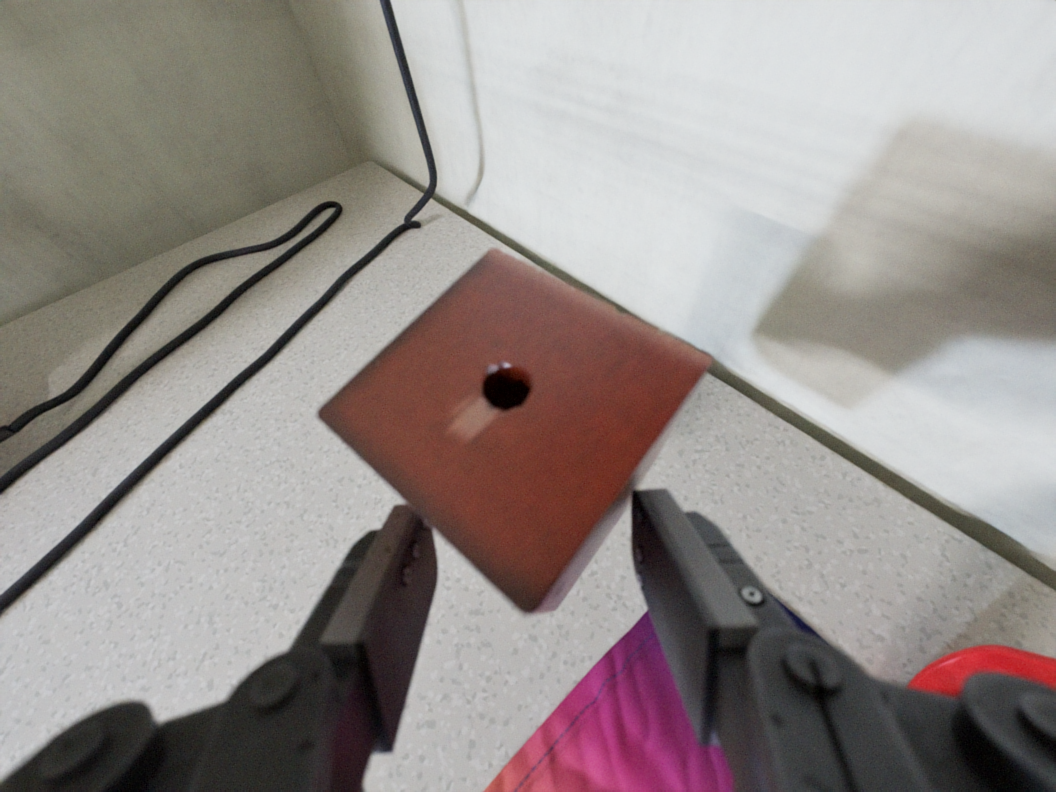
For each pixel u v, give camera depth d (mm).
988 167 128
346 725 51
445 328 70
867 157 149
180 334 308
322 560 206
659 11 173
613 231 266
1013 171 125
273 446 249
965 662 145
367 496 224
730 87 169
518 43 237
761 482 208
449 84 306
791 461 213
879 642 165
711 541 73
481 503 54
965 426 175
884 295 170
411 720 165
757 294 214
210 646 187
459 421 61
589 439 56
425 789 152
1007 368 153
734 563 68
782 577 182
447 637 181
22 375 307
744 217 196
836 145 154
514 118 275
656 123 202
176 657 186
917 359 174
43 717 177
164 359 303
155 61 393
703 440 224
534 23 222
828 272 181
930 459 195
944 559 180
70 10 345
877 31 130
